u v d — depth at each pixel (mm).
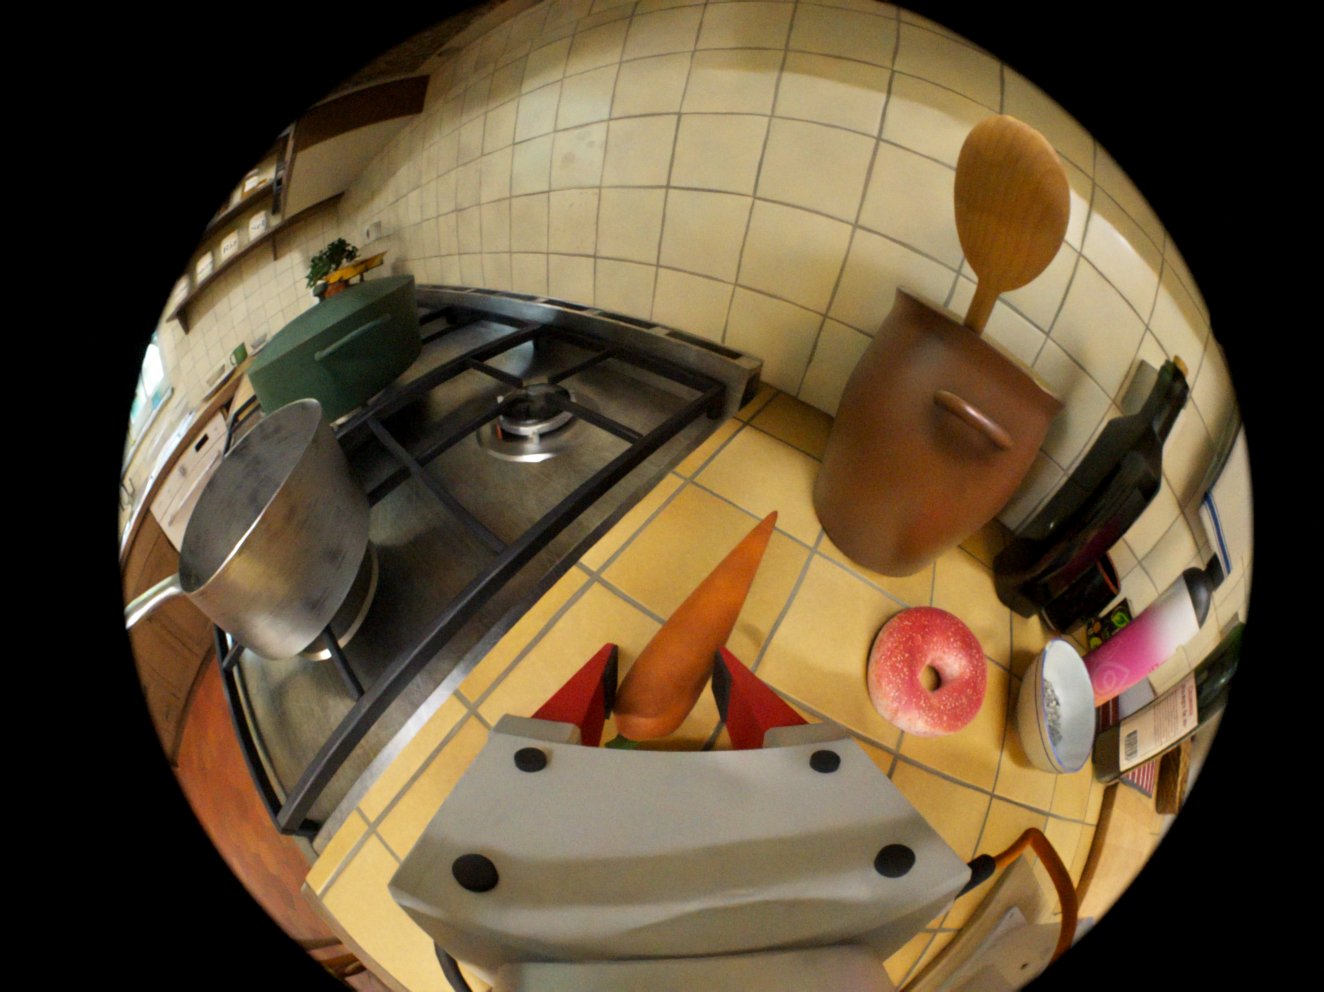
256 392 151
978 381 115
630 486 287
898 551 199
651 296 373
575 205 316
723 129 186
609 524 251
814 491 259
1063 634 199
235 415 251
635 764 56
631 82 155
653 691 131
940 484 151
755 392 401
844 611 207
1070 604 186
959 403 116
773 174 208
